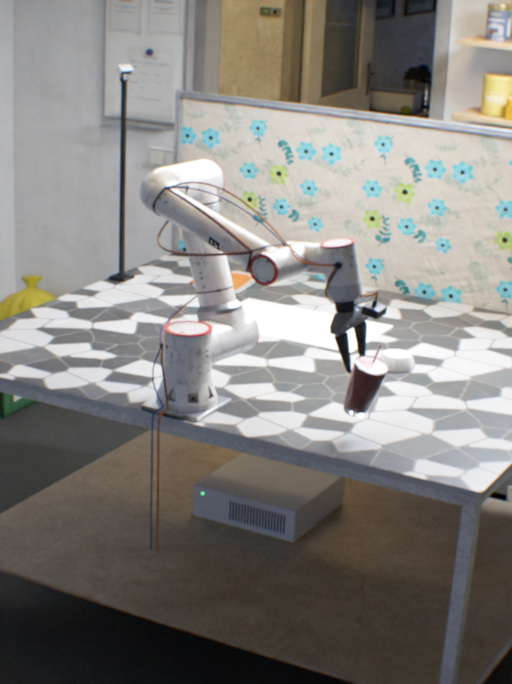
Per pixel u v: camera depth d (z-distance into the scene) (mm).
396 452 3199
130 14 5354
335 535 4156
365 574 3927
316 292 4387
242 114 4477
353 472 3160
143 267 4594
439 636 3607
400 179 4283
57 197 5828
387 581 3891
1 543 4025
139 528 4157
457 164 4175
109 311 4132
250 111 4460
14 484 4910
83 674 3753
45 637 3930
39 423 5456
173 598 3760
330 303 4281
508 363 3810
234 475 4291
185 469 4579
